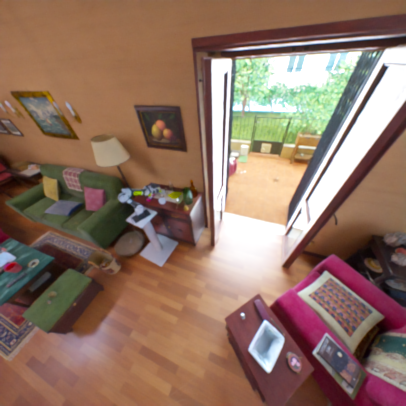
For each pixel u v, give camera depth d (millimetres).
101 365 1496
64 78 1636
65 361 1528
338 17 815
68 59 1479
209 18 978
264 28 928
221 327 1667
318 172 1581
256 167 4103
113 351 1566
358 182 1018
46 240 2635
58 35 1361
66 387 1402
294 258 1867
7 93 2101
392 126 791
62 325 1557
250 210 2941
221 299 1863
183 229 2123
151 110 1510
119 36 1209
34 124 2369
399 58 821
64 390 1389
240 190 3408
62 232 2756
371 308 1240
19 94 1988
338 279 1469
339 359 1027
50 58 1535
